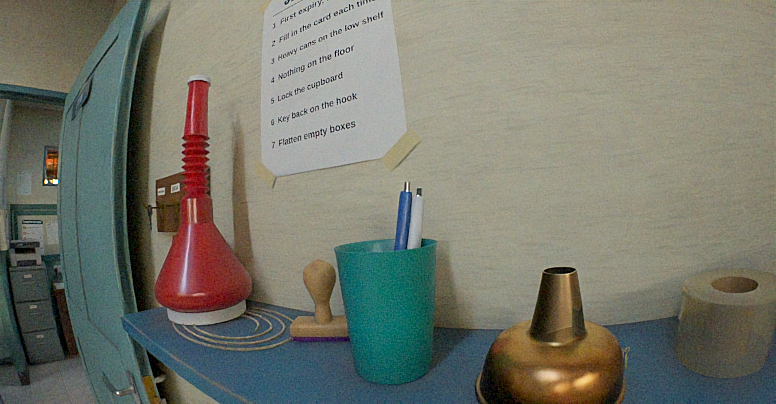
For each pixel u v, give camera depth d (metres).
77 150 0.697
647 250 0.189
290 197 0.371
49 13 0.771
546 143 0.236
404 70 0.301
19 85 0.705
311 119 0.356
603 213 0.211
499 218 0.256
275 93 0.388
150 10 0.715
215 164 0.453
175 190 0.492
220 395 0.174
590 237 0.216
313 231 0.353
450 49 0.277
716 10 0.128
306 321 0.272
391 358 0.179
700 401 0.067
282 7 0.391
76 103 0.749
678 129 0.173
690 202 0.167
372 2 0.319
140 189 0.627
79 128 0.701
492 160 0.259
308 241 0.357
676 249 0.173
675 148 0.175
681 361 0.108
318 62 0.354
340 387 0.180
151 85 0.624
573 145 0.224
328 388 0.179
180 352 0.219
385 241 0.248
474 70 0.266
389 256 0.177
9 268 1.434
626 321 0.193
